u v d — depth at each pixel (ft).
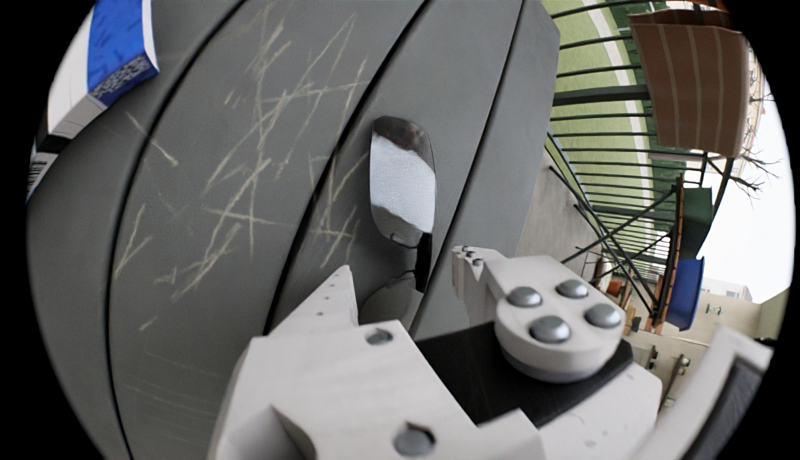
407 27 0.408
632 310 7.106
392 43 0.374
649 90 1.640
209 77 0.231
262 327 0.317
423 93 0.420
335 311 0.206
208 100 0.238
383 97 0.379
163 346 0.225
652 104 1.737
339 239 0.371
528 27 0.603
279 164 0.308
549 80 0.682
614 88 2.077
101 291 0.165
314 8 0.287
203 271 0.263
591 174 3.888
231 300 0.288
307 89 0.312
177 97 0.211
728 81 0.726
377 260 0.411
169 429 0.207
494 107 0.539
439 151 0.455
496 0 0.510
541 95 0.653
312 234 0.347
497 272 0.175
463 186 0.502
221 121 0.254
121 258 0.188
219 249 0.274
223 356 0.280
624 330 7.075
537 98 0.639
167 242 0.231
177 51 0.192
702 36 0.658
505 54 0.542
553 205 4.472
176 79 0.209
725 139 1.216
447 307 0.518
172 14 0.166
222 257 0.278
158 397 0.207
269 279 0.317
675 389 4.985
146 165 0.202
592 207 5.000
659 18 1.023
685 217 2.090
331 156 0.380
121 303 0.186
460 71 0.462
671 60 1.138
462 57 0.462
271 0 0.247
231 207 0.279
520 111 0.592
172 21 0.170
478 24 0.479
